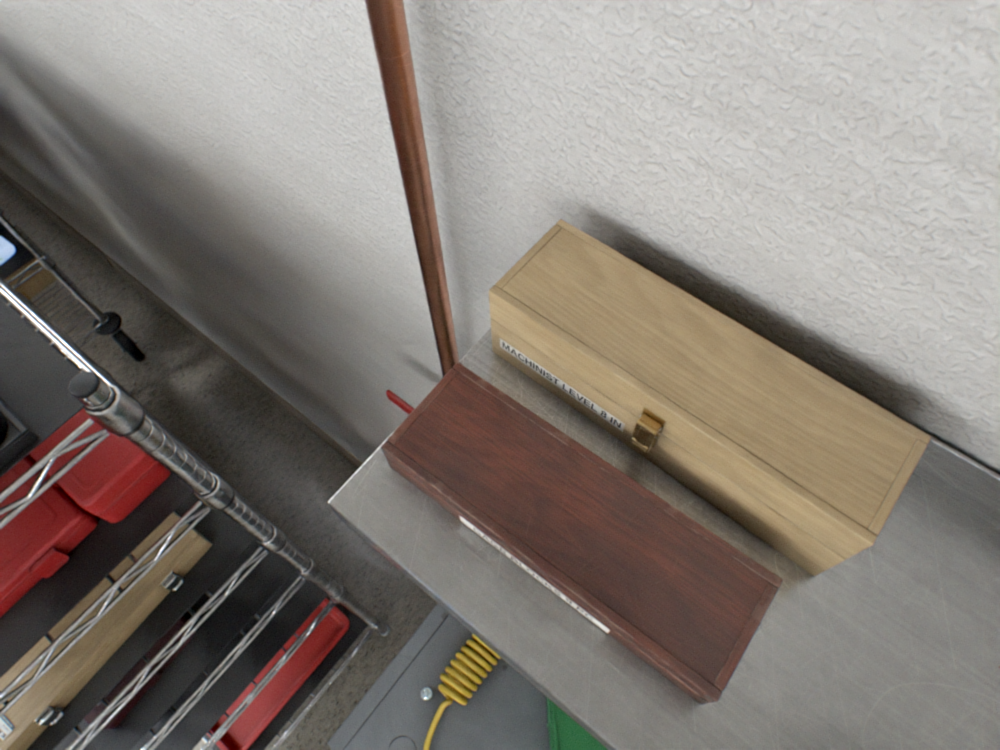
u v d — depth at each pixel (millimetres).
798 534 370
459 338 776
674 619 352
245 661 1272
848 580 393
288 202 819
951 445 394
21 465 759
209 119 791
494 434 408
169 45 712
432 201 520
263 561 1145
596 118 391
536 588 394
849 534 336
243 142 774
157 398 2212
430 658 973
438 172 546
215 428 2153
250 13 558
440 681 957
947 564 396
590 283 412
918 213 304
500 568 400
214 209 1055
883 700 361
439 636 988
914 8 248
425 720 933
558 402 455
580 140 413
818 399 370
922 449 353
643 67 344
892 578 393
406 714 937
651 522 378
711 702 341
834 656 372
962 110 262
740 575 363
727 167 355
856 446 355
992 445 374
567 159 433
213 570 942
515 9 371
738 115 328
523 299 407
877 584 391
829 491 343
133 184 1300
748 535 407
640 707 362
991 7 233
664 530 376
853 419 363
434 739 921
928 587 390
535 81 401
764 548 403
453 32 417
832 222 338
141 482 751
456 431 409
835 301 373
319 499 2028
